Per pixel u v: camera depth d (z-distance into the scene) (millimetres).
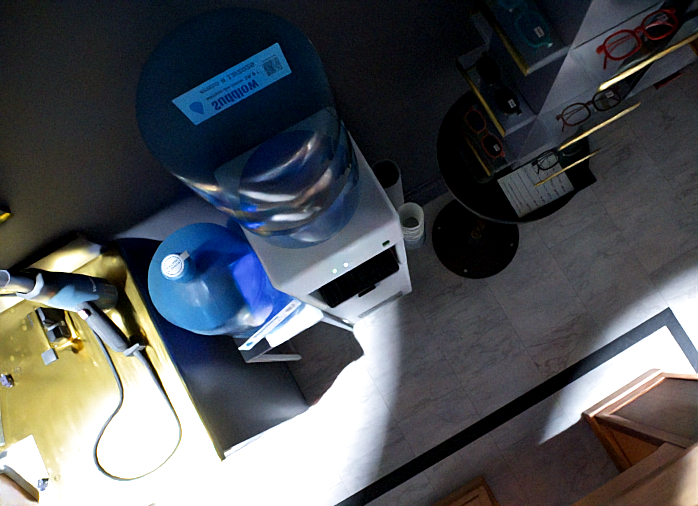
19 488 932
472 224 1907
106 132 726
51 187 768
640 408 1547
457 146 1089
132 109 713
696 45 943
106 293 936
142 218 992
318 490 1809
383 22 835
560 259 1900
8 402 964
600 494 1144
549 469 1795
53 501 935
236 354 1363
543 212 1094
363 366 1867
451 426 1827
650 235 1902
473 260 1894
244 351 1321
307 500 1806
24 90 588
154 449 943
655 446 1317
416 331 1879
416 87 1101
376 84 1003
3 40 516
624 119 1971
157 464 939
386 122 1181
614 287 1879
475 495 1644
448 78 1140
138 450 944
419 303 1893
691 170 1933
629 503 1034
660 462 1122
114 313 982
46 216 824
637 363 1837
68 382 966
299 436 1838
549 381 1838
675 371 1829
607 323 1861
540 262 1901
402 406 1842
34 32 529
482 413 1830
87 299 890
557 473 1792
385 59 939
